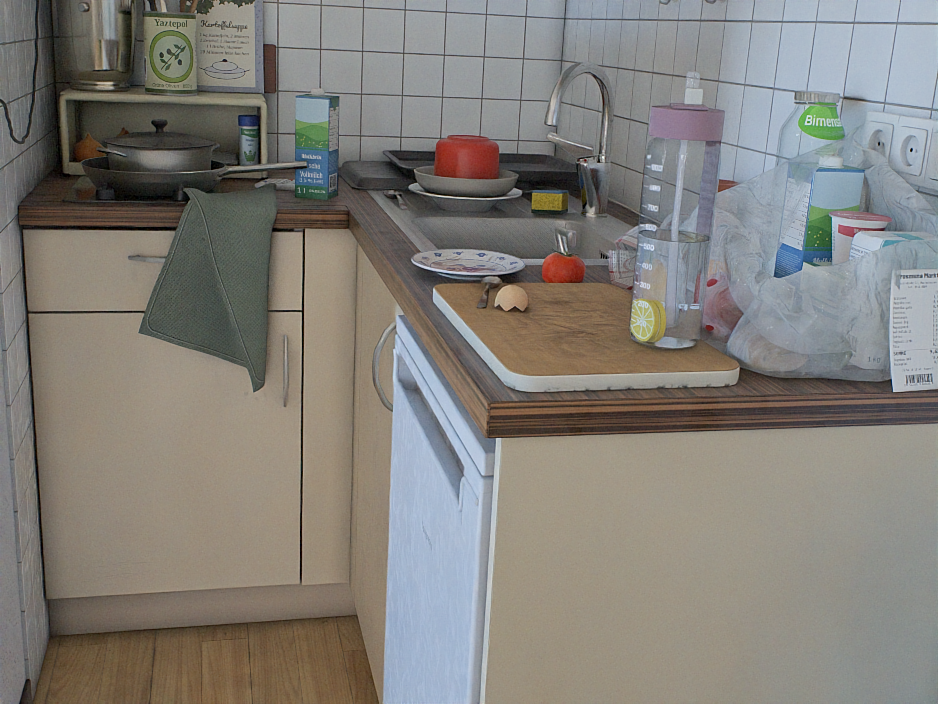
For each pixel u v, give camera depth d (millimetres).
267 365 2190
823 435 1168
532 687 1179
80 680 2158
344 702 2132
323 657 2279
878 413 1170
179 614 2350
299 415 2235
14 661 1939
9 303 1898
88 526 2205
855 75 1492
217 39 2516
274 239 2121
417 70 2667
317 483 2287
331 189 2237
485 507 1133
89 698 2103
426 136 2718
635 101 2265
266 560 2312
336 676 2215
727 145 1864
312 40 2593
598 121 2483
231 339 2152
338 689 2173
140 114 2537
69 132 2396
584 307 1379
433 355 1326
